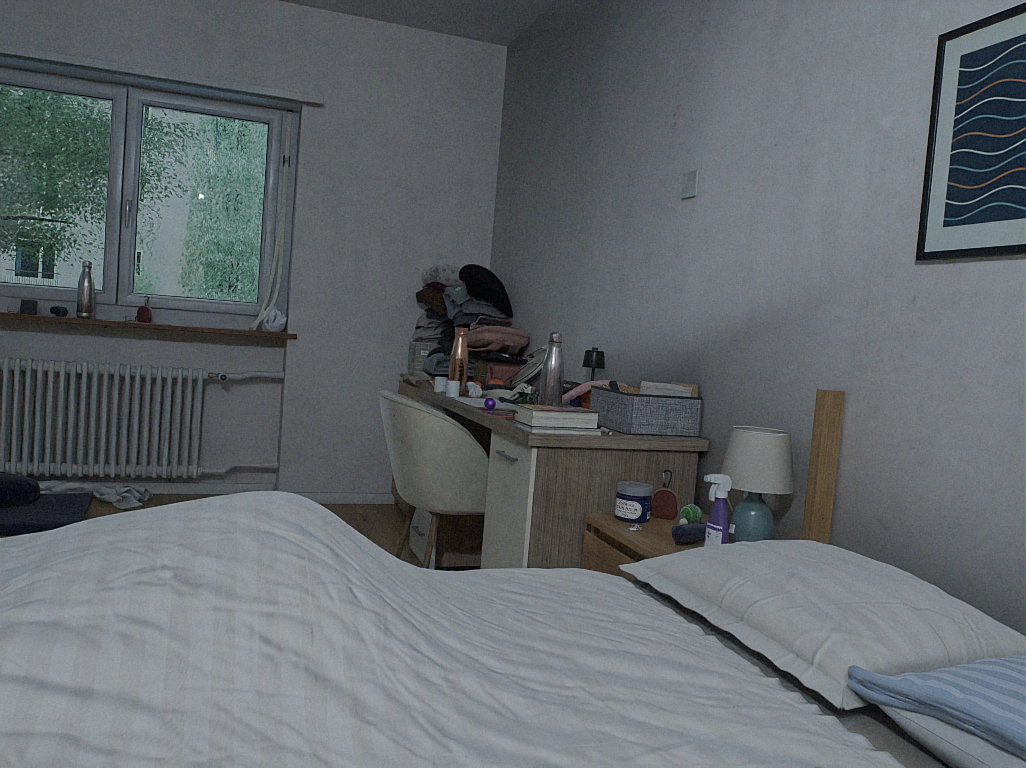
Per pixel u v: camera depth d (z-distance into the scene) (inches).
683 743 39.84
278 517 52.36
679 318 110.11
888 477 74.05
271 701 38.25
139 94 170.52
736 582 60.80
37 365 163.71
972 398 66.12
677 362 109.98
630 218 125.36
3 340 168.08
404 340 186.84
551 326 153.56
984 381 65.14
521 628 53.73
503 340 156.70
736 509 84.57
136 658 38.94
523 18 171.22
